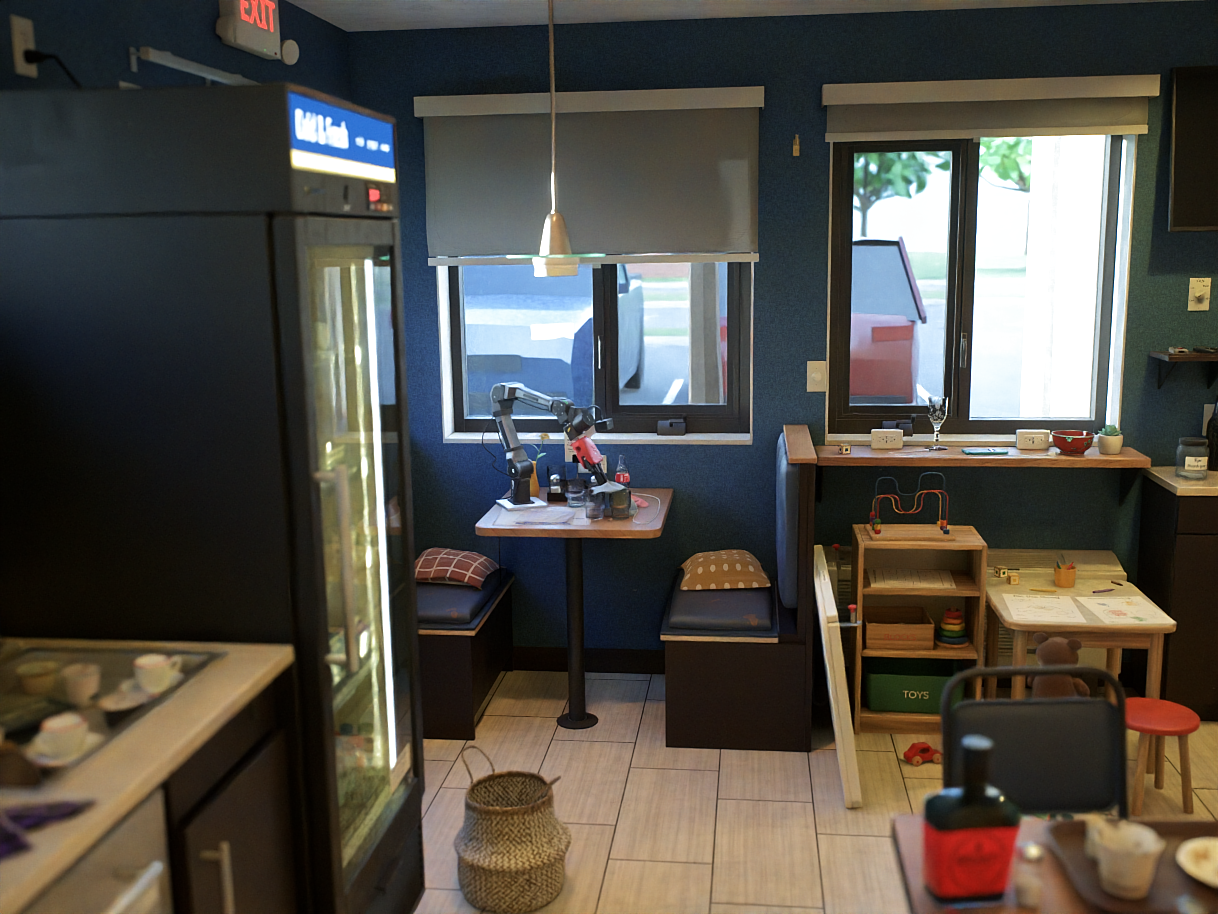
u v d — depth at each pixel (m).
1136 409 4.355
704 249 4.396
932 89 4.154
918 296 4.529
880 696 4.139
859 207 4.497
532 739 4.139
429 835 3.478
